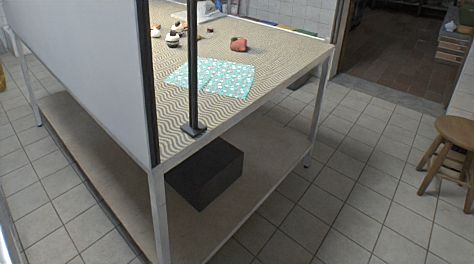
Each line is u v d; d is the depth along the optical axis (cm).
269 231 137.8
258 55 133.2
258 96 99.4
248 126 183.4
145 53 58.6
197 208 124.8
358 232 135.2
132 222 120.3
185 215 123.6
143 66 58.2
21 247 129.1
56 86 278.0
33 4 113.7
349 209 147.7
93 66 77.9
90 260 124.6
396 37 402.5
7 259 45.7
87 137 173.6
